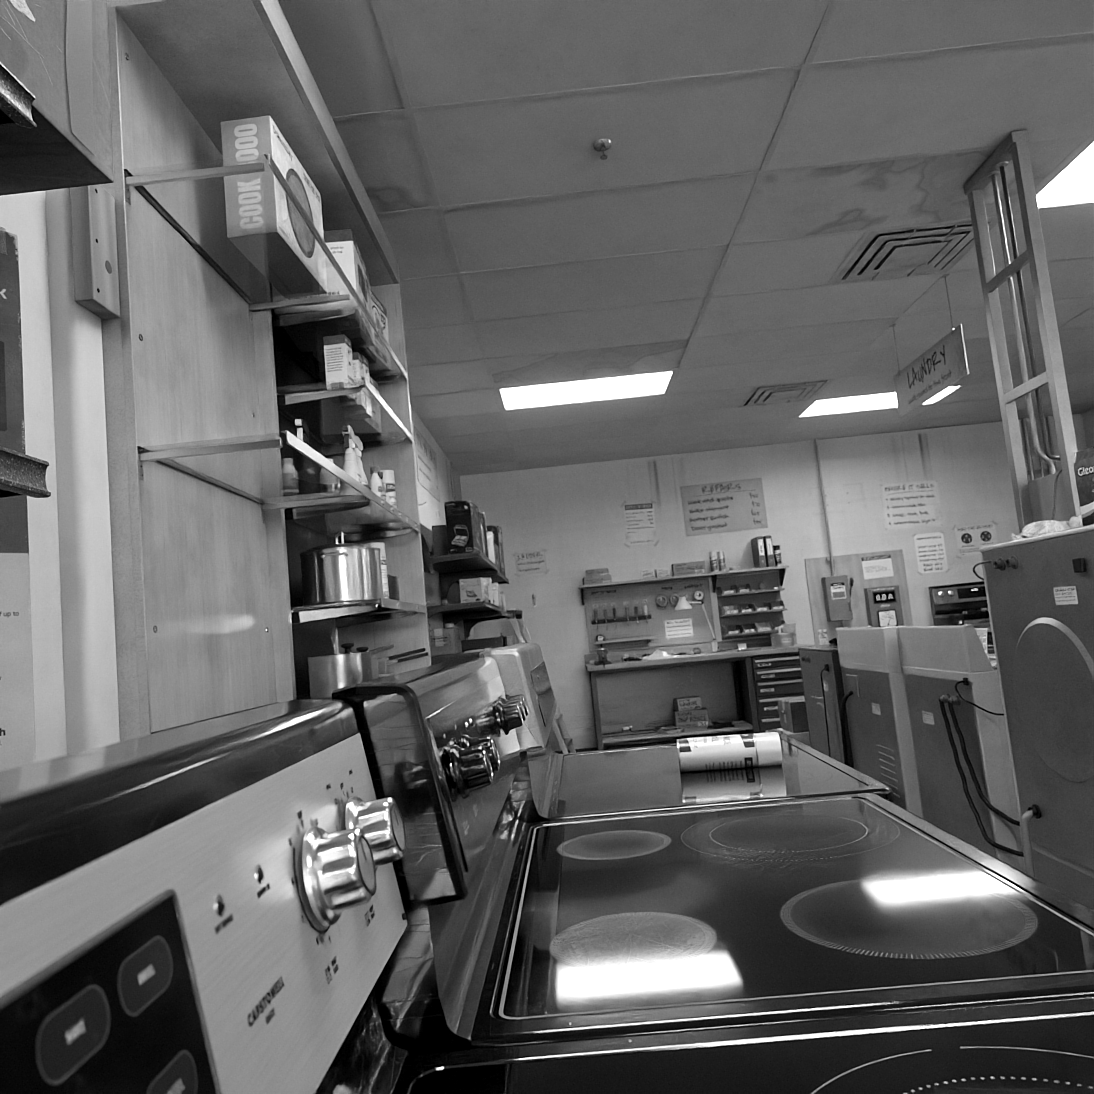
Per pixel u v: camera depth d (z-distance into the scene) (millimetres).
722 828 1249
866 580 8301
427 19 2279
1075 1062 551
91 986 272
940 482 8388
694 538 8419
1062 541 2443
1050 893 853
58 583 1583
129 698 1658
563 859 1163
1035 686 2644
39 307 1609
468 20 2297
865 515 8382
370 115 2660
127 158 1797
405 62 2439
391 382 3270
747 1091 554
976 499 8360
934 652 3622
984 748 3278
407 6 2226
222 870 383
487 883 1002
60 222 1660
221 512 2114
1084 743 2416
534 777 1524
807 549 8370
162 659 1734
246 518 2280
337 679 2297
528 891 1032
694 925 864
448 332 4589
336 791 572
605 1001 708
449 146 2872
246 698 2157
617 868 1094
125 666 1664
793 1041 612
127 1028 284
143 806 334
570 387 5871
